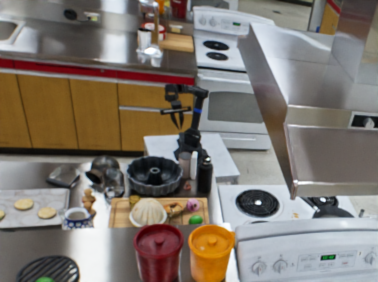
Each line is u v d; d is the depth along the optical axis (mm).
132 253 1570
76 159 3414
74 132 3266
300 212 2245
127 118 3337
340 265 1828
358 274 1985
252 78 1391
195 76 3302
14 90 2934
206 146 2709
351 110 1083
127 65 3059
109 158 1986
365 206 3973
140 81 3202
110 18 3382
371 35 1160
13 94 2948
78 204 1875
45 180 1935
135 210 1755
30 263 1406
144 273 1445
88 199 1887
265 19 4000
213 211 2072
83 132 3290
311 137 1053
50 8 3204
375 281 1993
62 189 1897
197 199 2047
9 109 3002
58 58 2879
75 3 3286
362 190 1055
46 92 3012
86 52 3007
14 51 2765
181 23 3586
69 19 3289
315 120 1064
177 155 2538
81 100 3129
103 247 1556
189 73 3251
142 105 3310
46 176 1956
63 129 3223
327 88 1153
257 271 1645
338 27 1343
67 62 2948
